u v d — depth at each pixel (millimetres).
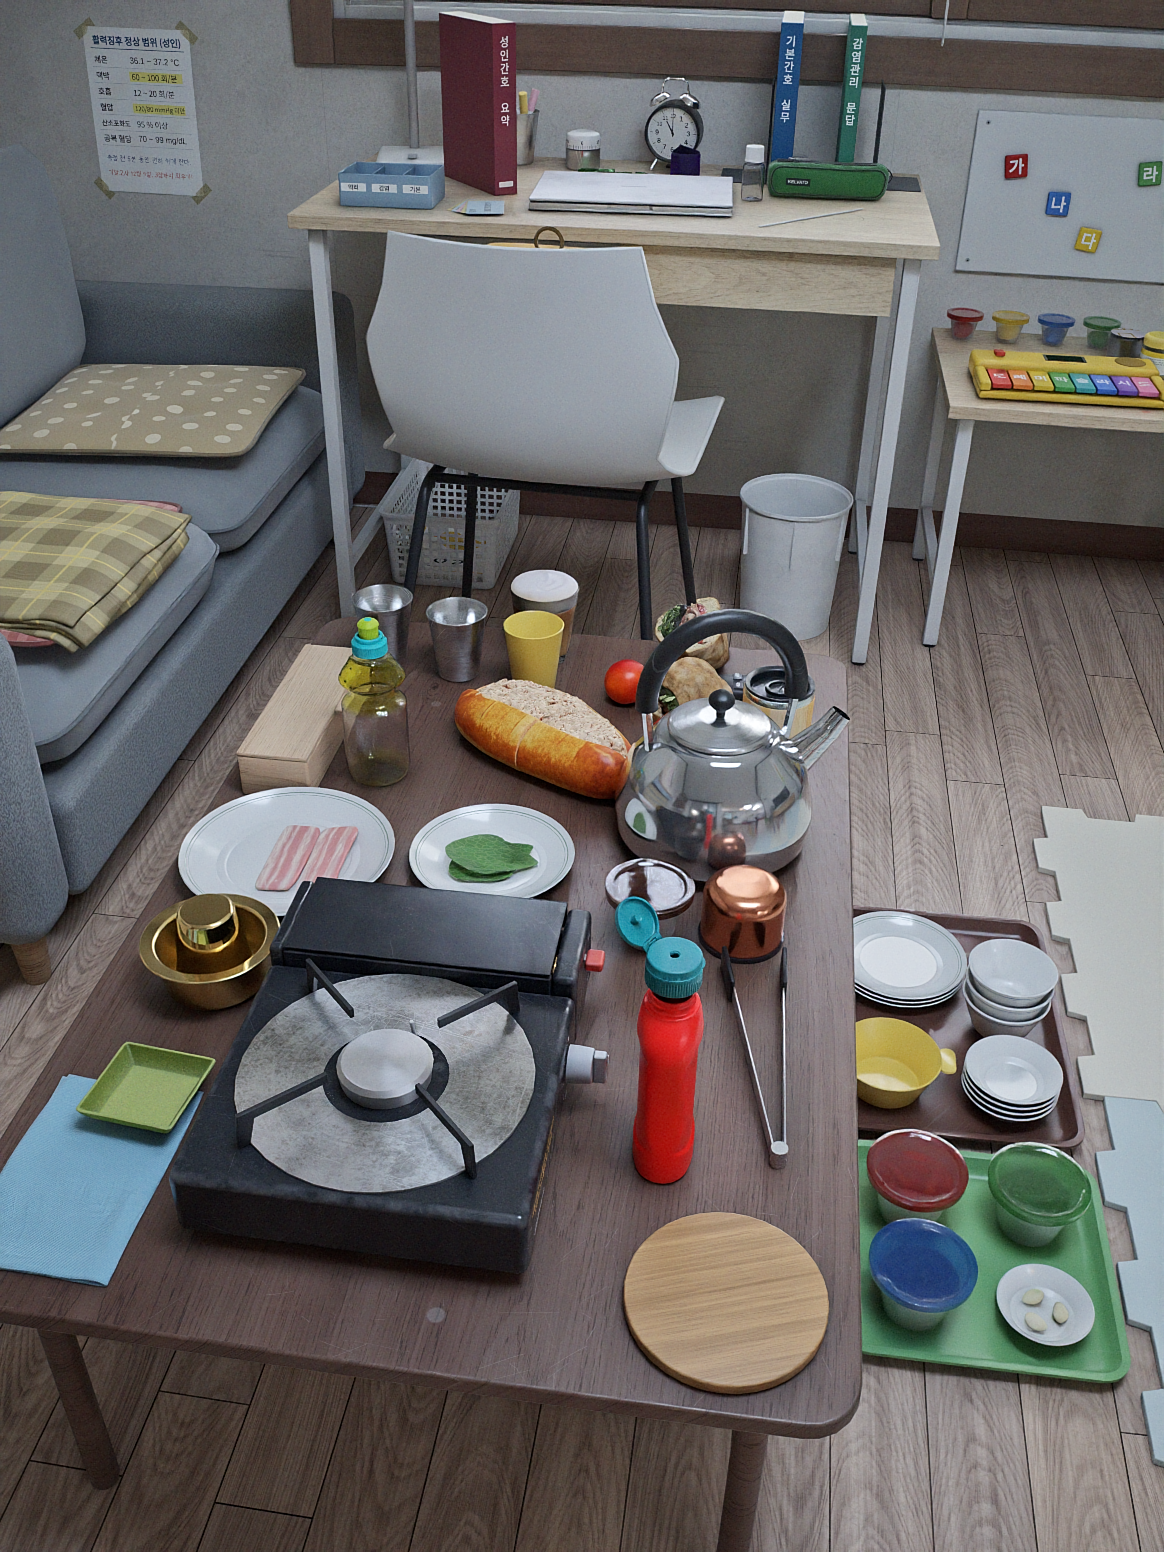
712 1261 1050
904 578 2803
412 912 1258
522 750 1574
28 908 1662
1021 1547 1210
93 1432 1194
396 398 1930
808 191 2313
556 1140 1161
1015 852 2052
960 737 2312
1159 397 2287
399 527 2791
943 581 2490
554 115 2585
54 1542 1201
